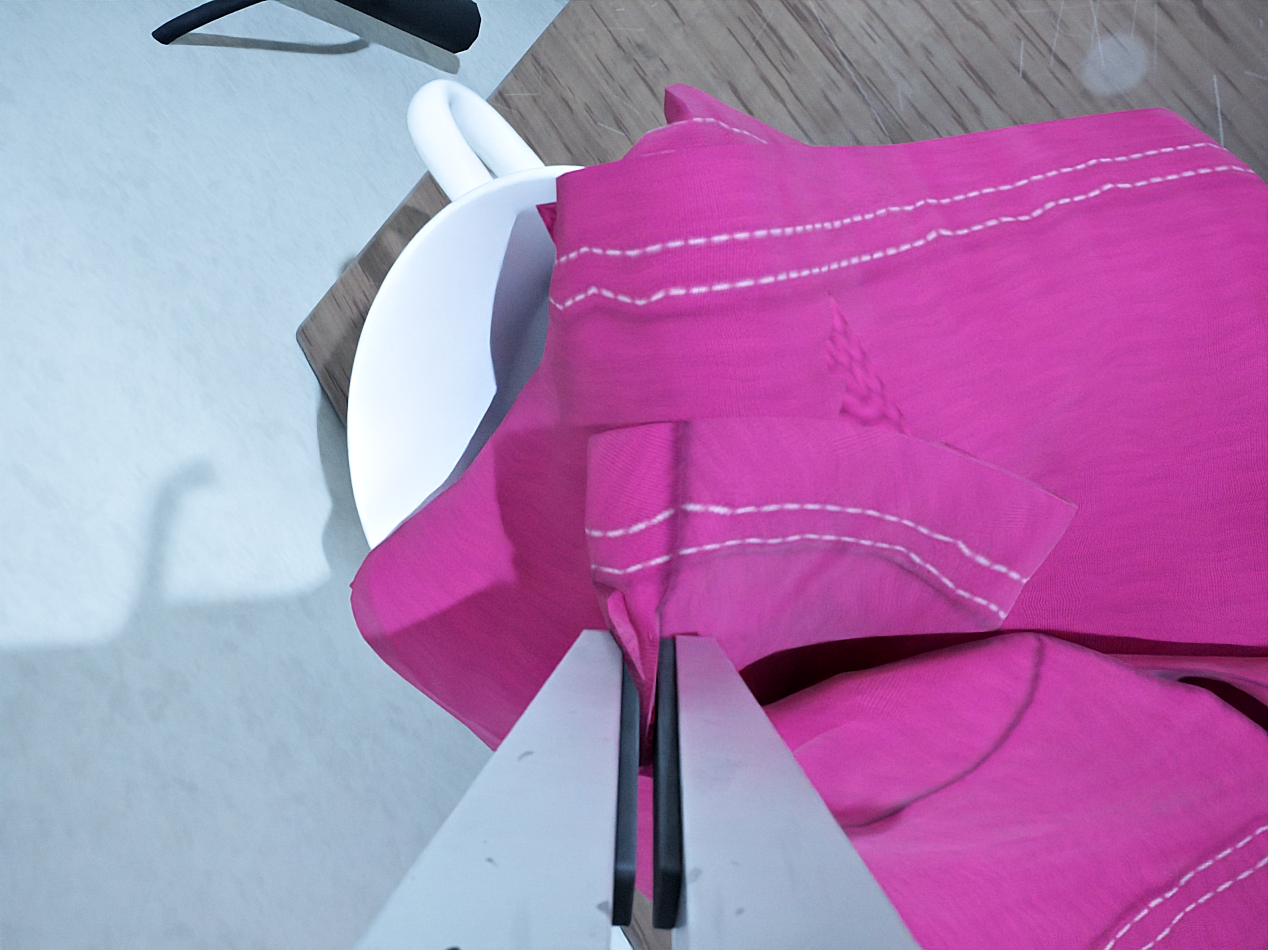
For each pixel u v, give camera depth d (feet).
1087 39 0.575
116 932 0.546
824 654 0.453
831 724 0.370
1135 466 0.514
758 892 0.252
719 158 0.381
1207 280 0.493
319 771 0.704
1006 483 0.364
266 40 1.305
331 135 1.278
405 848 0.717
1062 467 0.502
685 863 0.261
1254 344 0.496
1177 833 0.501
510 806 0.274
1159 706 0.436
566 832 0.267
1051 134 0.517
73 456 0.710
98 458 0.725
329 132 1.279
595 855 0.260
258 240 1.028
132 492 0.729
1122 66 0.567
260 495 0.820
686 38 0.711
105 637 0.646
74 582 0.653
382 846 0.704
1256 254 0.493
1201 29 0.545
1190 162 0.509
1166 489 0.517
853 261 0.444
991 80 0.605
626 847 0.272
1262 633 0.510
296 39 1.371
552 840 0.264
